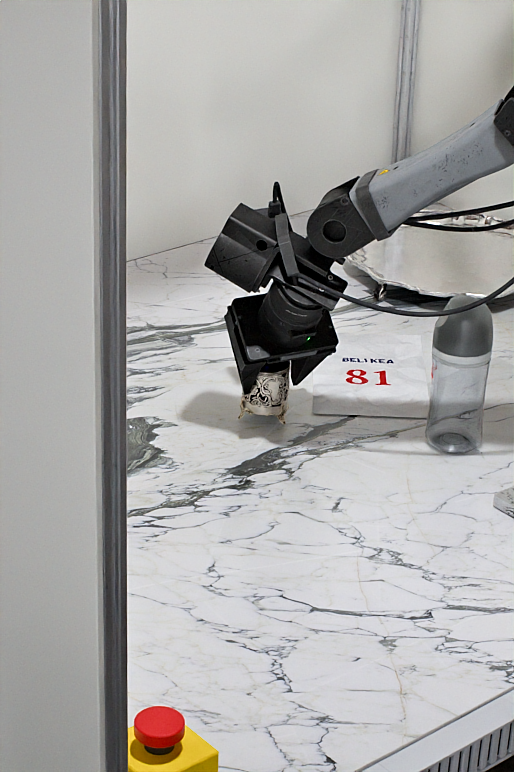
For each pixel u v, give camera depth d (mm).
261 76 2403
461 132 1689
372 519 1796
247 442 1934
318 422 1980
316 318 1813
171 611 1638
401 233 2439
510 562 1730
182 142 2356
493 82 2450
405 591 1679
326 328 1885
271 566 1712
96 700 1208
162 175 2355
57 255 1088
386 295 2298
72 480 1150
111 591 1174
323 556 1731
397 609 1652
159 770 1349
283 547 1744
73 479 1148
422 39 2537
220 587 1677
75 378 1111
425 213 2485
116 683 1218
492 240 2427
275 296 1800
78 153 1039
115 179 1049
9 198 1116
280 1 2374
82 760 1251
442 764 1467
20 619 1266
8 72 1076
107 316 1082
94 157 1030
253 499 1825
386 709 1514
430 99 2558
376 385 2064
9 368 1176
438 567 1719
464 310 1772
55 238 1085
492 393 2056
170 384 2053
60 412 1138
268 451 1917
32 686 1281
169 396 2026
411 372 2096
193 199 2407
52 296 1107
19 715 1313
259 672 1557
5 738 1344
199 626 1618
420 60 2552
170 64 2293
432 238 2426
